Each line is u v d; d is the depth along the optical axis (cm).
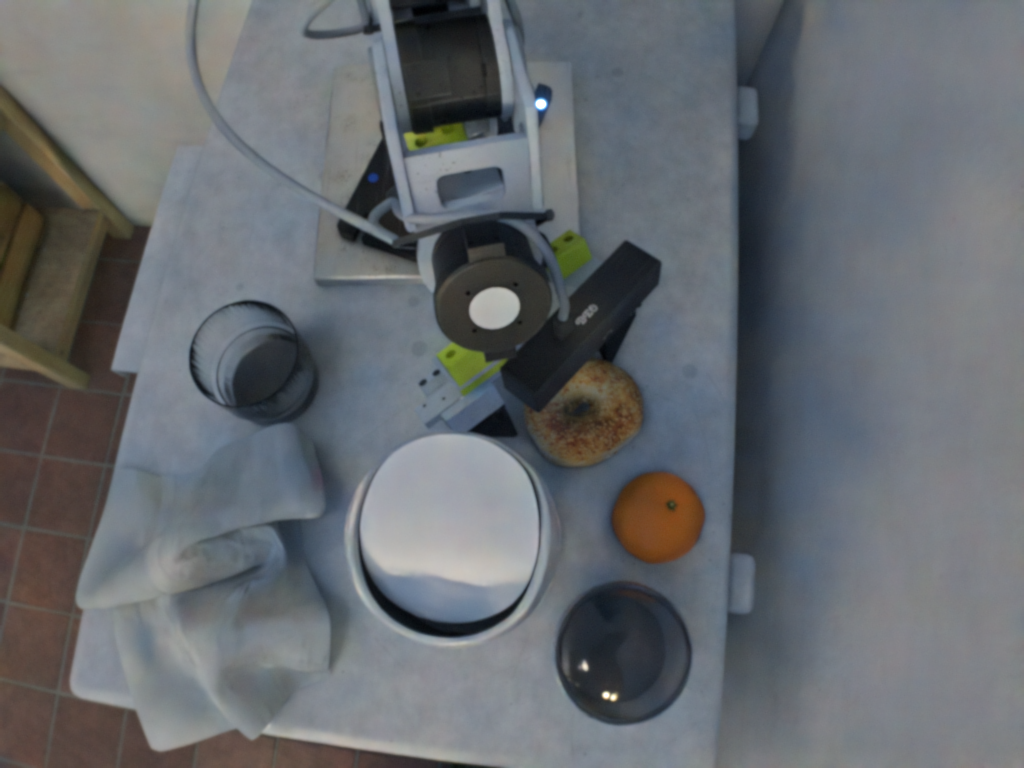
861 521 50.7
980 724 33.6
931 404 42.9
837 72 62.6
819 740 52.1
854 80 58.6
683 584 55.3
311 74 68.6
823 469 58.8
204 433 58.4
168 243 65.4
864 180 55.6
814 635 56.1
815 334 63.7
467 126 54.9
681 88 68.3
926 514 42.1
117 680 52.8
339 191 63.0
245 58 69.2
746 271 88.2
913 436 44.8
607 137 66.6
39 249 141.2
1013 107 36.0
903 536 44.5
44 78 107.5
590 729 52.3
